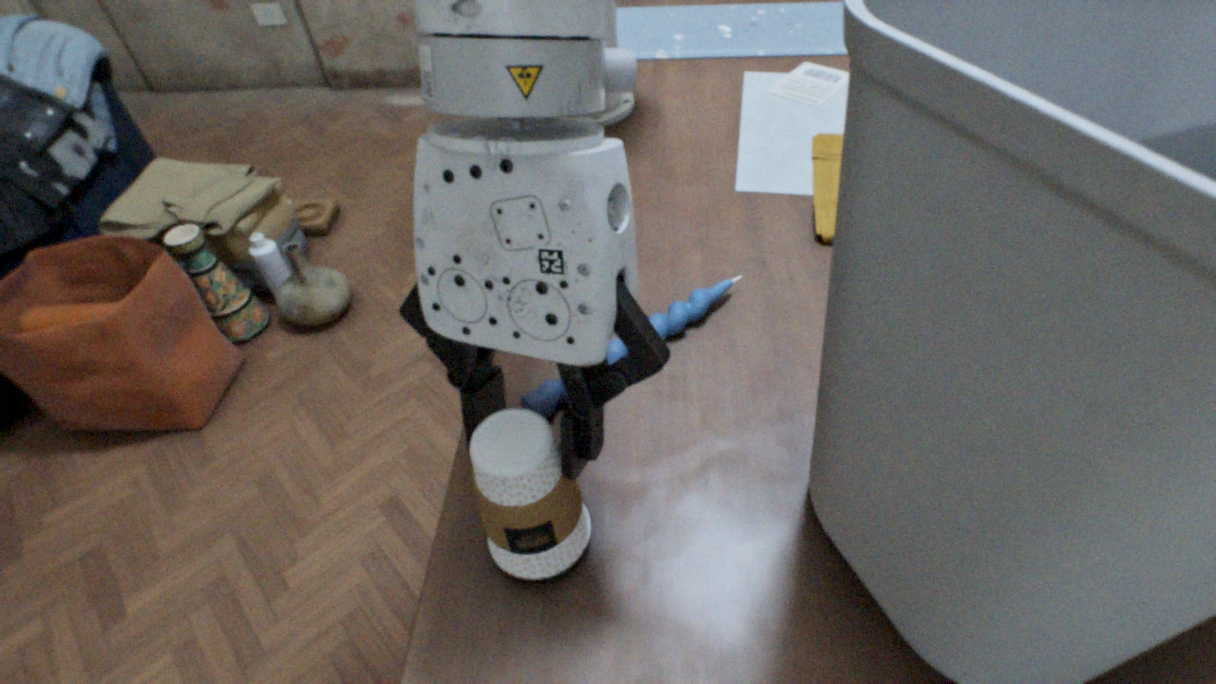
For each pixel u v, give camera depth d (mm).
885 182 207
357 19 2443
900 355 237
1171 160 354
